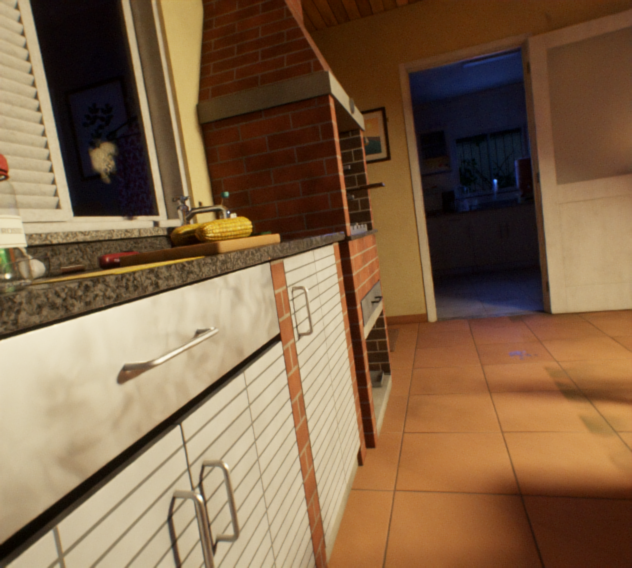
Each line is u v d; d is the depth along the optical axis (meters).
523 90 6.131
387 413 2.063
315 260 1.312
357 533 1.286
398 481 1.513
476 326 3.356
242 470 0.740
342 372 1.484
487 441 1.686
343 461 1.373
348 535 1.283
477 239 6.029
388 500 1.418
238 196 1.771
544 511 1.268
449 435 1.774
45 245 1.011
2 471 0.357
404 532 1.263
